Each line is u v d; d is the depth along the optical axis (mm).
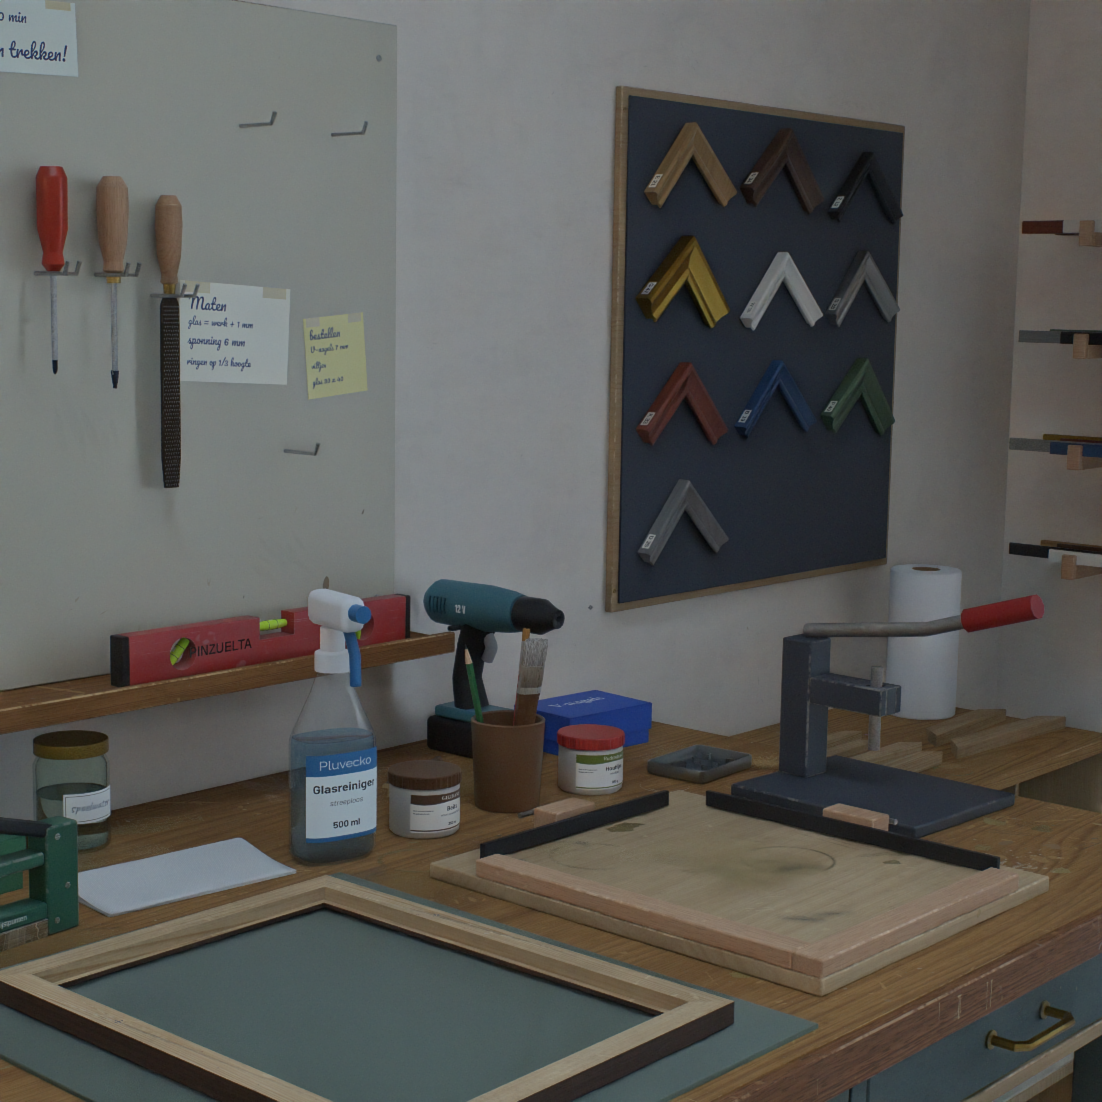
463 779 2163
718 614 2791
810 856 1835
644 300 2538
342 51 2122
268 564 2119
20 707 1781
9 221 1834
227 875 1783
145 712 2038
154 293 1962
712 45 2643
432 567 2339
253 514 2096
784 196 2777
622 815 1946
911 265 3086
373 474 2224
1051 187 3290
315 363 2139
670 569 2667
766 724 2913
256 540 2103
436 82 2260
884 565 3120
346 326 2168
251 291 2061
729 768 2195
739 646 2839
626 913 1635
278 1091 1256
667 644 2708
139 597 1993
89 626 1950
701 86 2634
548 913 1698
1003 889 1717
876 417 2991
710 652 2786
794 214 2801
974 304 3249
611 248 2528
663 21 2559
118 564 1969
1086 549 3194
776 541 2853
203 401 2029
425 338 2290
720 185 2636
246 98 2030
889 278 3010
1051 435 3249
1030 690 3404
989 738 2772
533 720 2021
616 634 2620
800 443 2873
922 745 2794
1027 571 3387
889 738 2835
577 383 2505
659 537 2605
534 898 1707
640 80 2537
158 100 1947
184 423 2013
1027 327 3344
